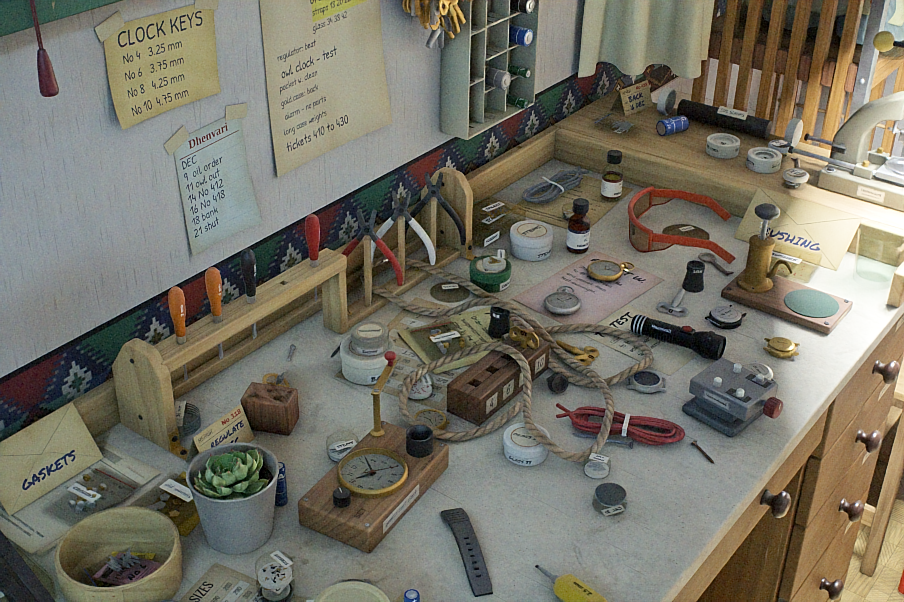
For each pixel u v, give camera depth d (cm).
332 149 155.9
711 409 137.6
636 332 153.0
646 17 197.4
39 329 125.8
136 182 130.1
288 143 147.8
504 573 117.0
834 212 172.8
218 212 141.8
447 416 138.5
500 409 139.8
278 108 144.6
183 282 141.3
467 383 137.6
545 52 192.0
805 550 166.0
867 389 164.5
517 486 128.1
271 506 117.9
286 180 150.4
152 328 139.6
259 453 119.1
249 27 136.4
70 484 126.8
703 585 128.2
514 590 115.0
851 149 177.6
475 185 182.1
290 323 153.2
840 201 176.7
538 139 193.9
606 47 205.5
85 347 132.0
